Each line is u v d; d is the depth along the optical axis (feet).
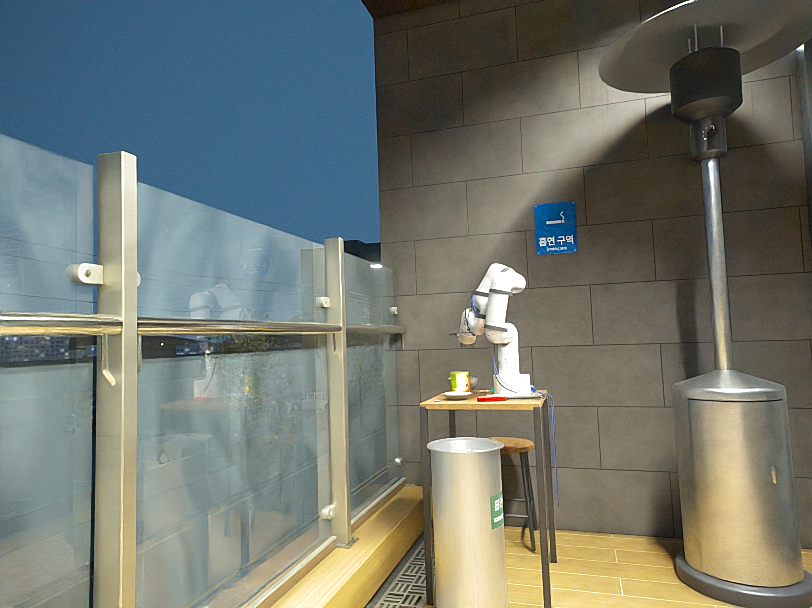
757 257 8.385
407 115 10.161
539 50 9.518
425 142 10.030
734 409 6.611
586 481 8.911
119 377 3.742
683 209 8.717
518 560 7.833
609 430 8.852
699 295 8.583
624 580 7.124
